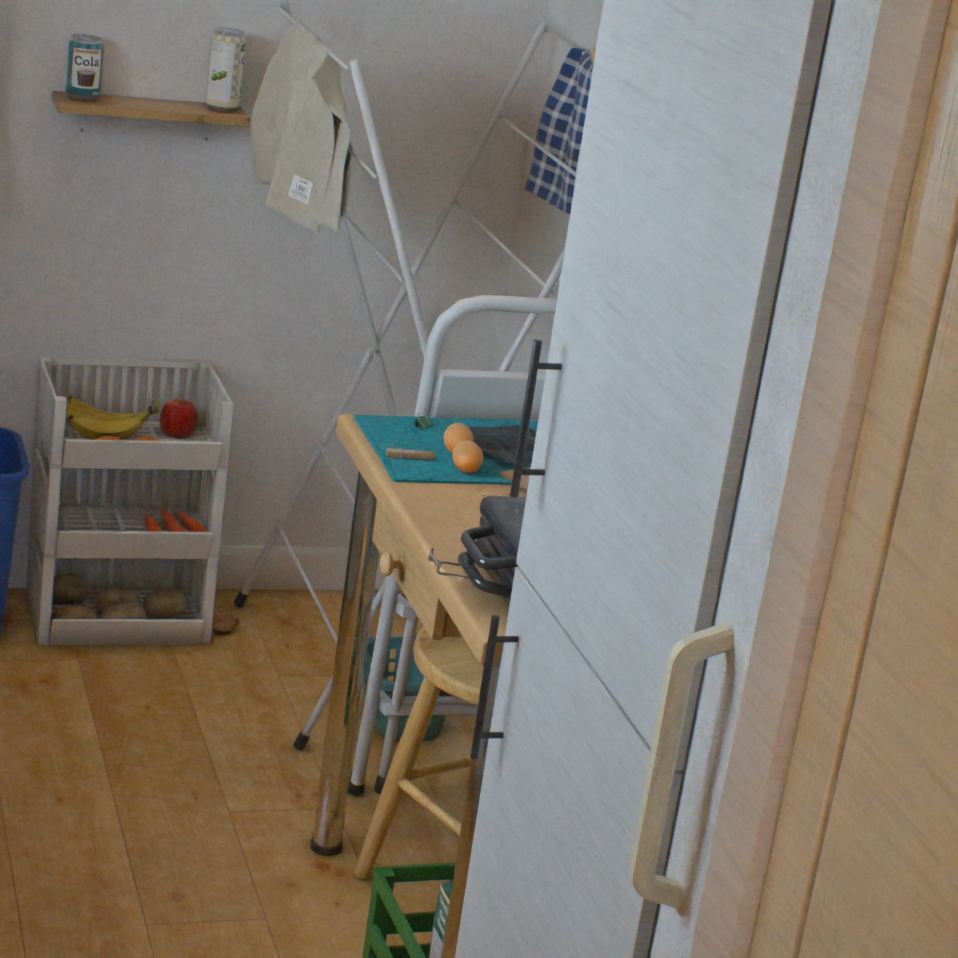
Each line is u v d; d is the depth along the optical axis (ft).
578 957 7.469
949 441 3.280
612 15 7.356
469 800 8.909
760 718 3.803
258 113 12.583
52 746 12.152
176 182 13.381
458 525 9.566
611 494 7.267
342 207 12.261
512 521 8.851
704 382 6.550
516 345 11.911
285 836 11.578
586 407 7.512
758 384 6.334
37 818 11.400
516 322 14.092
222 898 10.918
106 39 12.922
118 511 13.932
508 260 14.232
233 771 12.170
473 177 13.938
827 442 3.581
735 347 6.341
